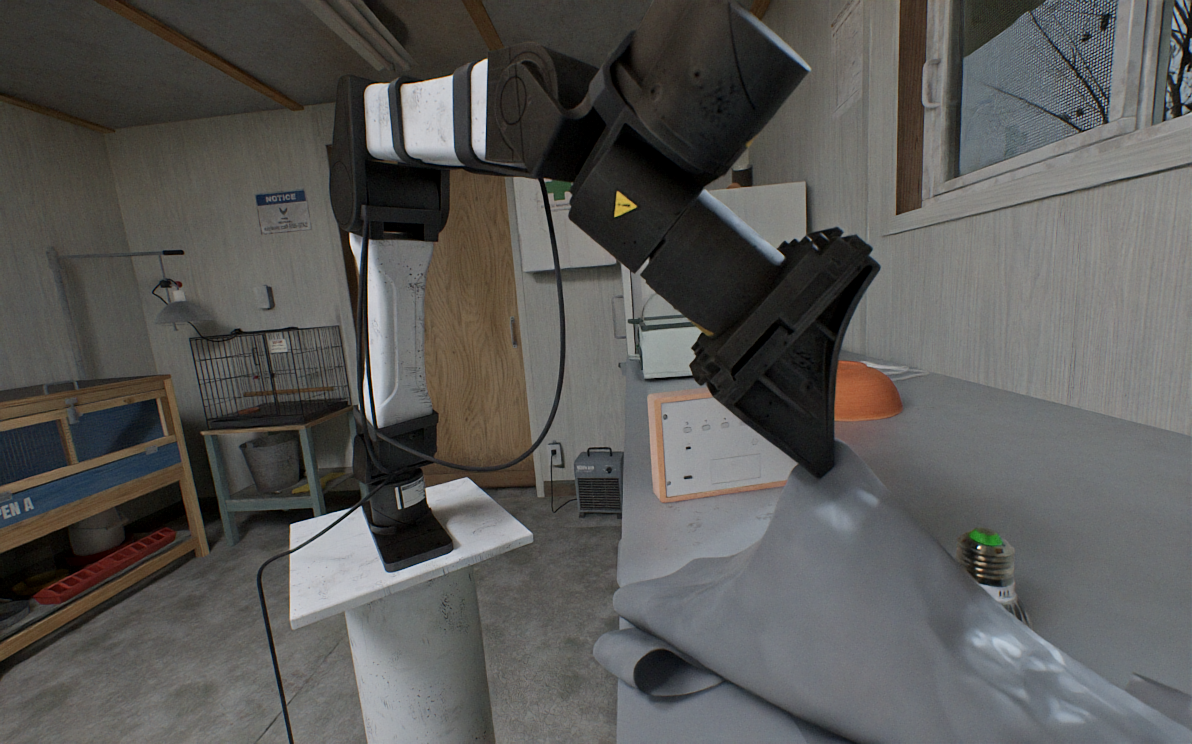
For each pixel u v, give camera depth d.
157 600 2.012
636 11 1.916
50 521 1.766
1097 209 0.654
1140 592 0.302
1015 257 0.797
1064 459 0.515
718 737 0.227
